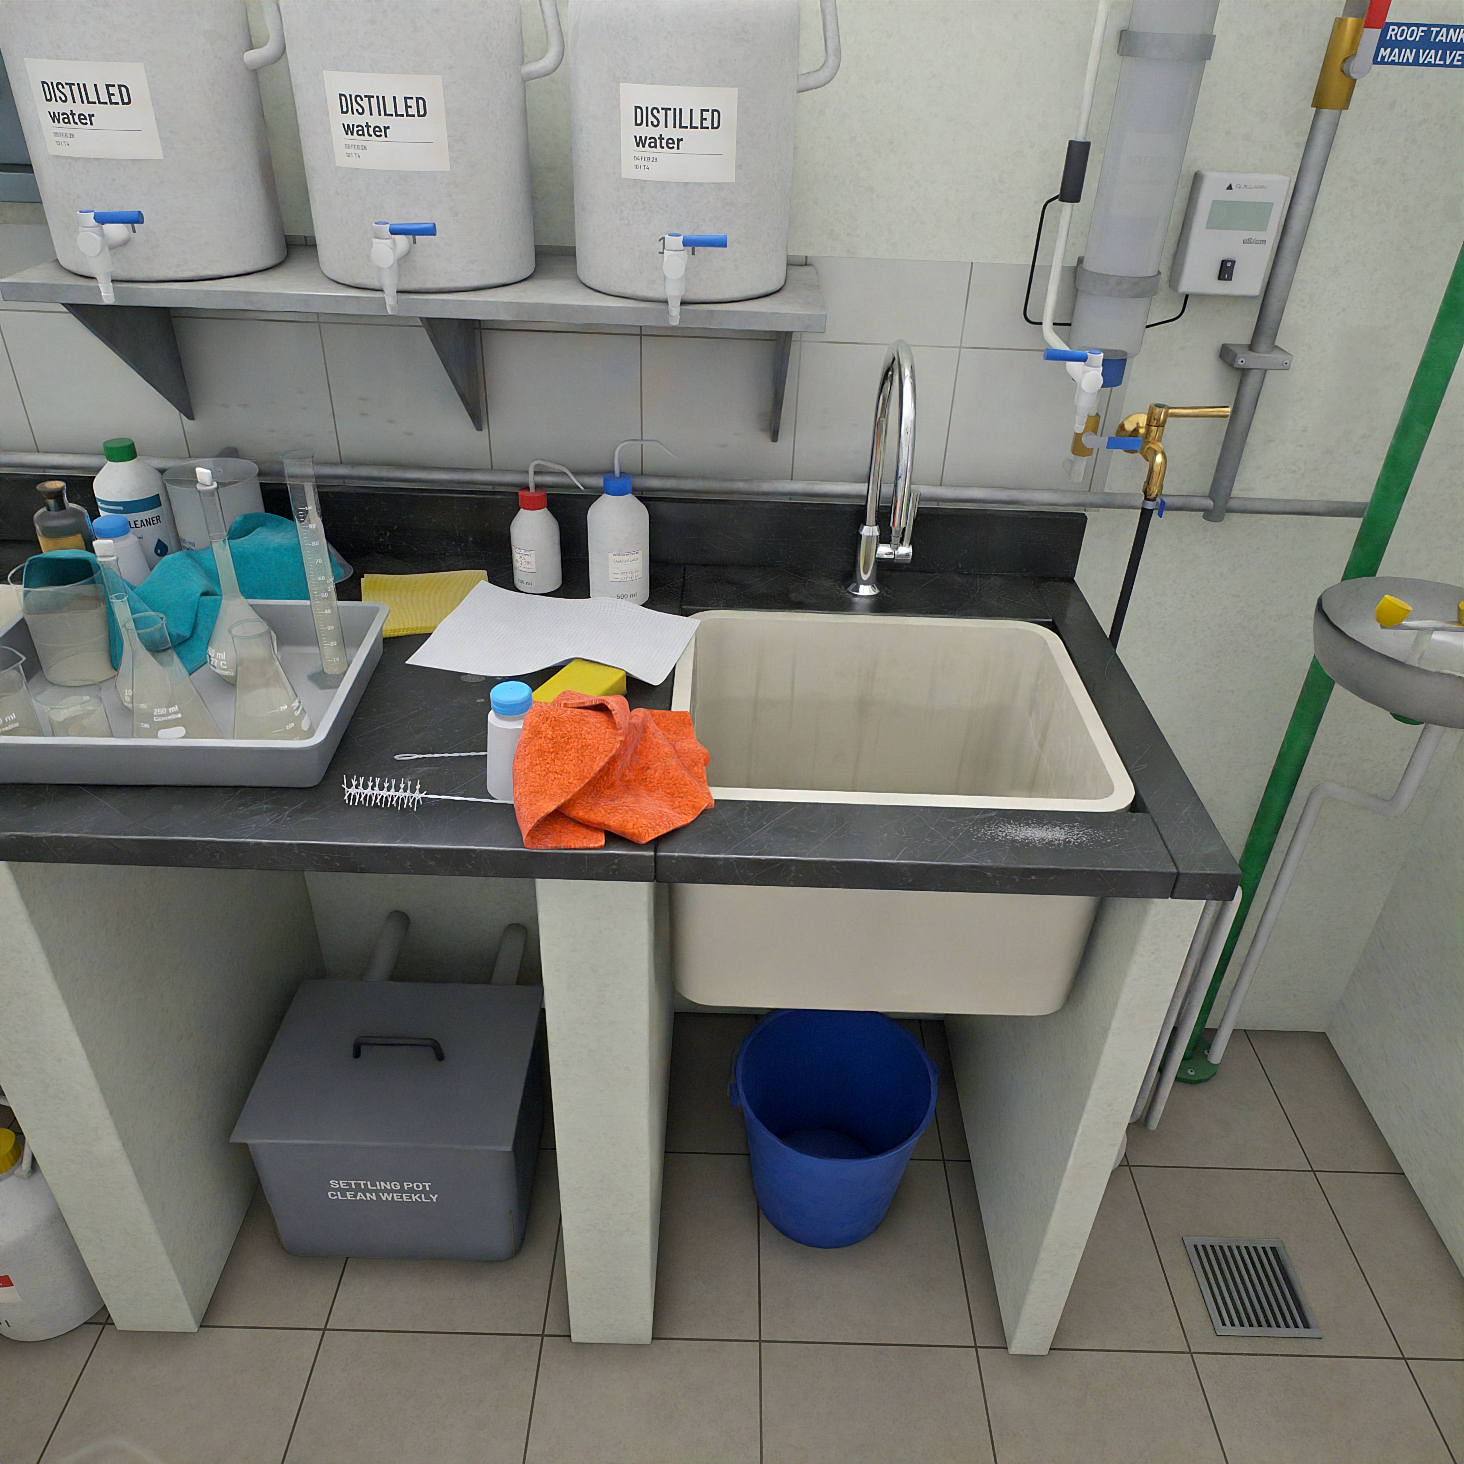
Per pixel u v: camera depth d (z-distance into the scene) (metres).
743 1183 1.764
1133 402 1.446
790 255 1.352
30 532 1.531
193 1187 1.511
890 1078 1.740
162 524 1.412
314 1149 1.494
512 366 1.426
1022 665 1.455
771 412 1.455
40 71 1.049
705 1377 1.513
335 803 1.070
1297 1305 1.626
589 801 1.038
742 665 1.463
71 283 1.137
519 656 1.316
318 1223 1.588
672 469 1.498
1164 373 1.425
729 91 1.057
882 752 1.533
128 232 1.118
